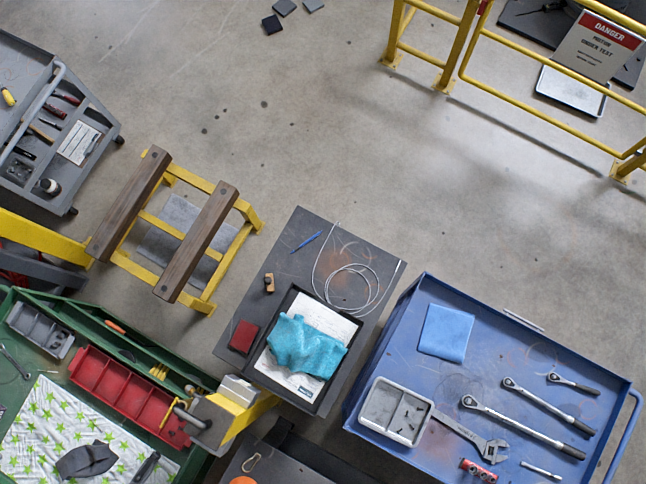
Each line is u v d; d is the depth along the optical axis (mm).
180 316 2624
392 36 2681
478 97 2850
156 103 2907
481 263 2636
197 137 2848
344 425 1627
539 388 1678
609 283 2589
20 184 2297
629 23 1808
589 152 2756
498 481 1615
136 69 2964
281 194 2755
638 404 1615
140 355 2083
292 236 1835
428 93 2864
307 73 2917
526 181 2729
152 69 2960
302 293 1607
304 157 2799
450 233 2677
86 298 2660
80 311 2082
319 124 2841
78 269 2698
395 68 2900
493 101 2842
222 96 2901
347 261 1808
